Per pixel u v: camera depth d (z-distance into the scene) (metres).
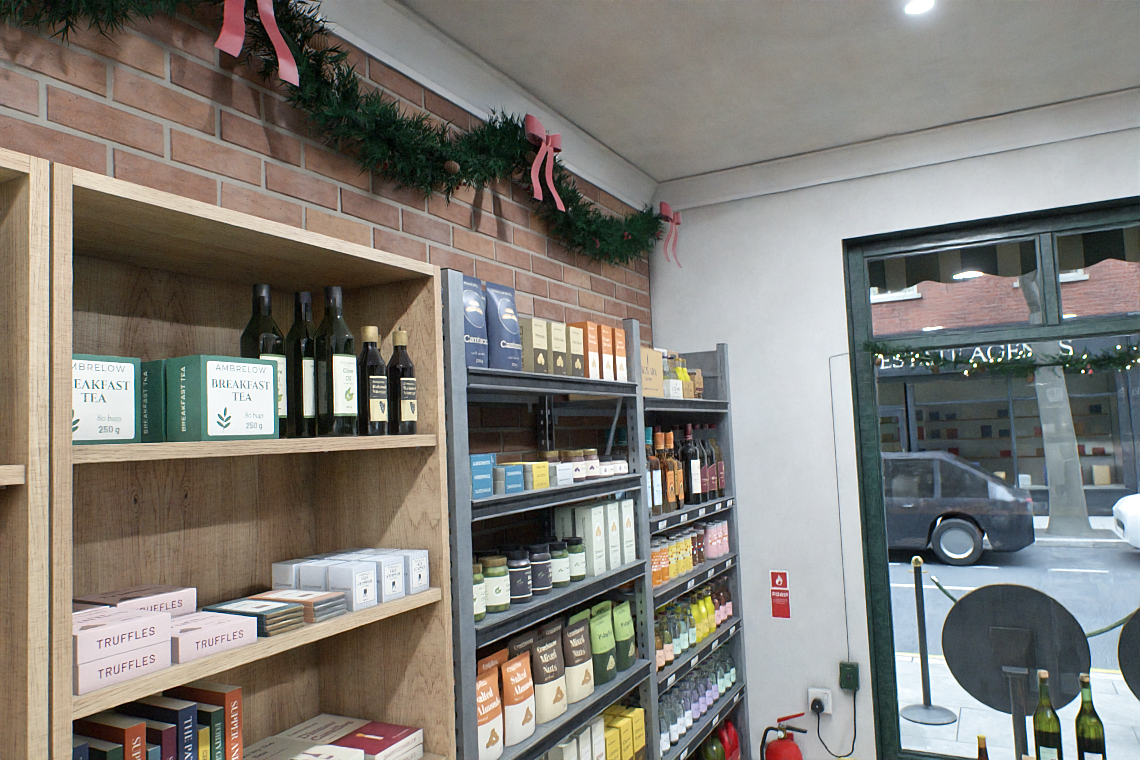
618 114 2.764
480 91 2.411
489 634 1.680
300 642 1.241
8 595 0.914
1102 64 2.533
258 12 1.590
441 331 1.607
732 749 3.148
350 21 1.941
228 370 1.178
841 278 3.251
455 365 1.641
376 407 1.460
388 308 1.651
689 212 3.573
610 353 2.365
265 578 1.600
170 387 1.168
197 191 1.567
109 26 1.430
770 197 3.403
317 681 1.700
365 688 1.639
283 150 1.769
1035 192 2.939
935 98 2.744
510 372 1.815
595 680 2.180
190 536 1.459
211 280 1.537
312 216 1.832
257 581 1.582
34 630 0.899
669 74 2.471
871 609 3.256
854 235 3.234
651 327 3.907
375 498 1.647
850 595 3.185
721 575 3.320
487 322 1.862
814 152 3.215
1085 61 2.506
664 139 3.019
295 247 1.326
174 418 1.160
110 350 1.351
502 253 2.546
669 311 3.599
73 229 1.165
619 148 3.094
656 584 2.564
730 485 3.281
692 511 2.816
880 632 3.248
